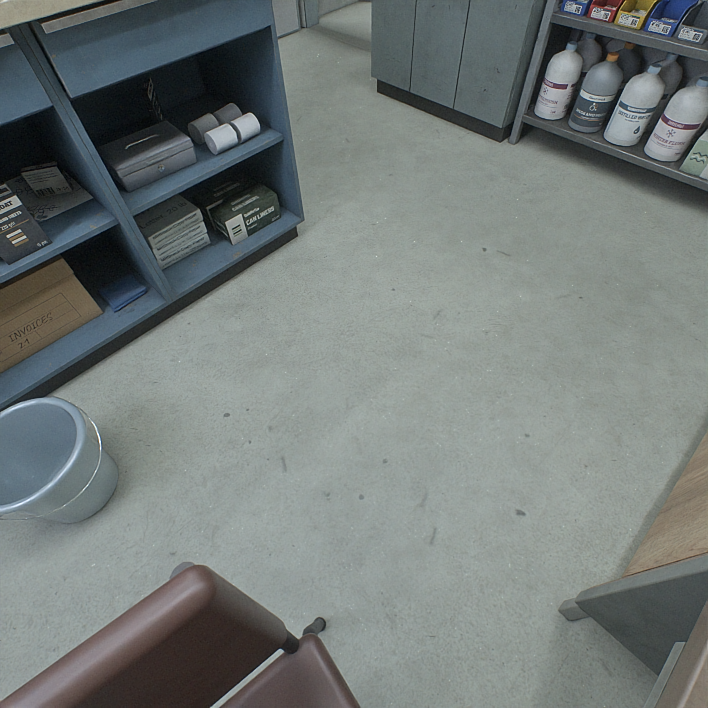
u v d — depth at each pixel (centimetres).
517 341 145.6
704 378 134.6
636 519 111.1
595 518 111.6
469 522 112.1
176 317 157.4
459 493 116.5
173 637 28.6
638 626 76.6
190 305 160.6
